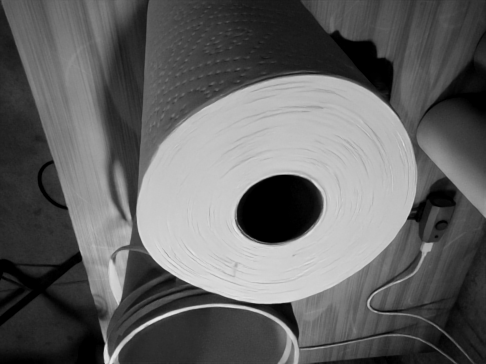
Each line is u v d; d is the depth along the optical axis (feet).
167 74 0.746
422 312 2.452
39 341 6.429
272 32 0.697
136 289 1.311
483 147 1.459
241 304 1.229
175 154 0.618
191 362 1.665
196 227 0.700
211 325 1.785
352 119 0.622
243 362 1.629
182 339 1.727
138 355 1.551
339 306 2.342
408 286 2.312
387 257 2.167
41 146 4.690
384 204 0.724
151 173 0.629
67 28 1.381
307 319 2.373
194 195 0.663
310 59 0.615
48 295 5.941
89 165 1.660
